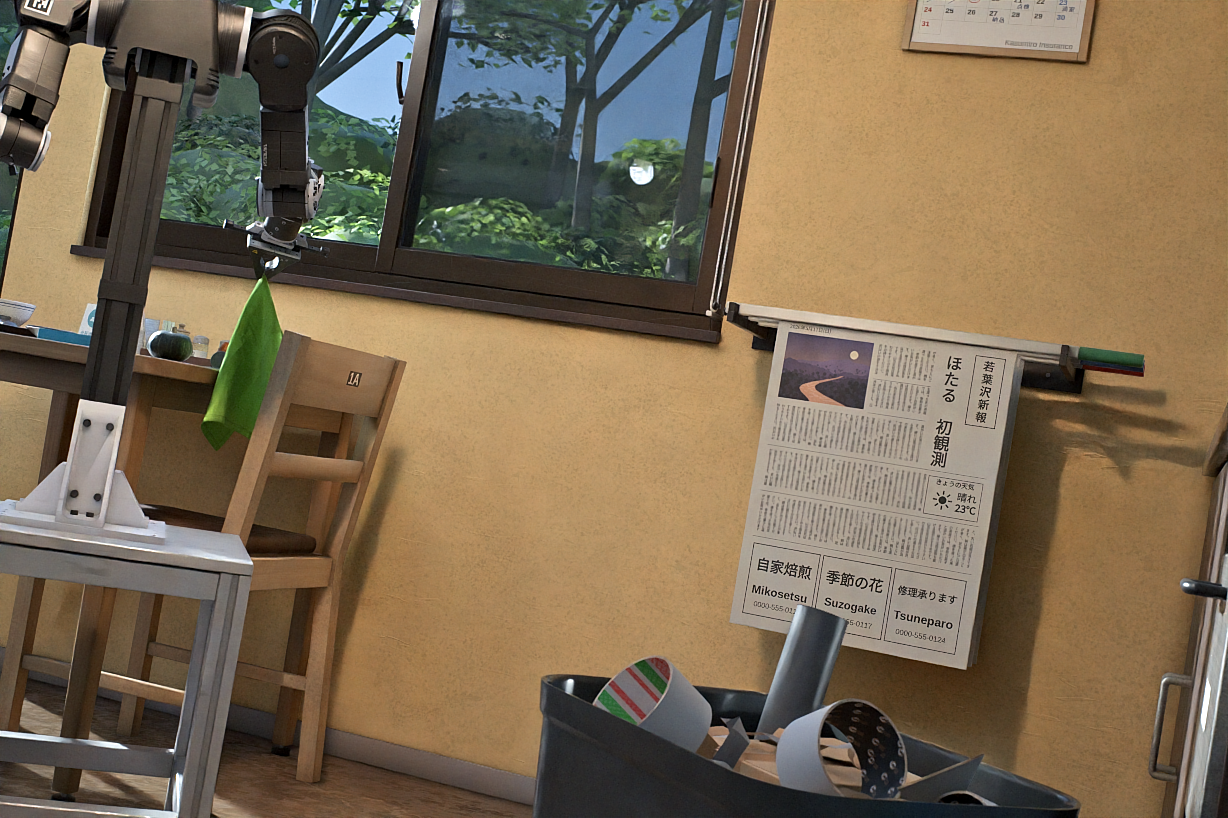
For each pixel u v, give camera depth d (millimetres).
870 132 2928
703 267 3042
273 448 2603
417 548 3162
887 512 2646
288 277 3292
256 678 2973
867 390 2674
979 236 2844
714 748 1225
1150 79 2769
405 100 3291
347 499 2936
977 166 2856
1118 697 2699
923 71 2904
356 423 3232
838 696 2858
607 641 3012
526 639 3068
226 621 2026
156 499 3377
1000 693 2764
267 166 2266
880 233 2905
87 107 3526
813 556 2681
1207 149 2727
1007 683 2762
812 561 2681
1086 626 2726
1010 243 2825
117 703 3332
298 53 2183
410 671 3144
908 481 2638
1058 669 2735
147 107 2148
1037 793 1157
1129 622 2703
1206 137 2730
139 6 2114
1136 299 2745
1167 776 2103
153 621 3057
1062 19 2821
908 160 2899
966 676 2786
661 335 3013
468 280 3208
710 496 2969
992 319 2824
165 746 3011
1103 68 2797
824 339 2707
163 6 2123
